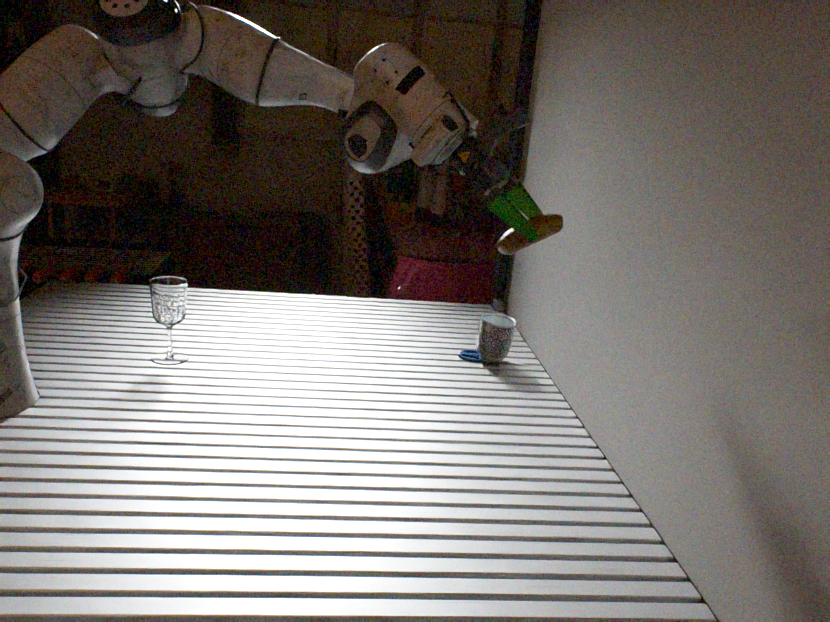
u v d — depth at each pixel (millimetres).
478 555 830
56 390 1148
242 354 1363
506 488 974
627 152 1065
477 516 903
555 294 1380
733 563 733
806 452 630
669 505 876
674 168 910
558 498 961
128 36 1017
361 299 1784
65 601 702
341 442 1060
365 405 1190
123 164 3867
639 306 993
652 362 943
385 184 3370
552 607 753
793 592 638
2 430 1011
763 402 696
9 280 1025
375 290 2872
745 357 730
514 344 1553
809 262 640
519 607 748
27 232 4009
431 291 2064
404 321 1643
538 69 1596
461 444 1086
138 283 2053
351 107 1027
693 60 876
